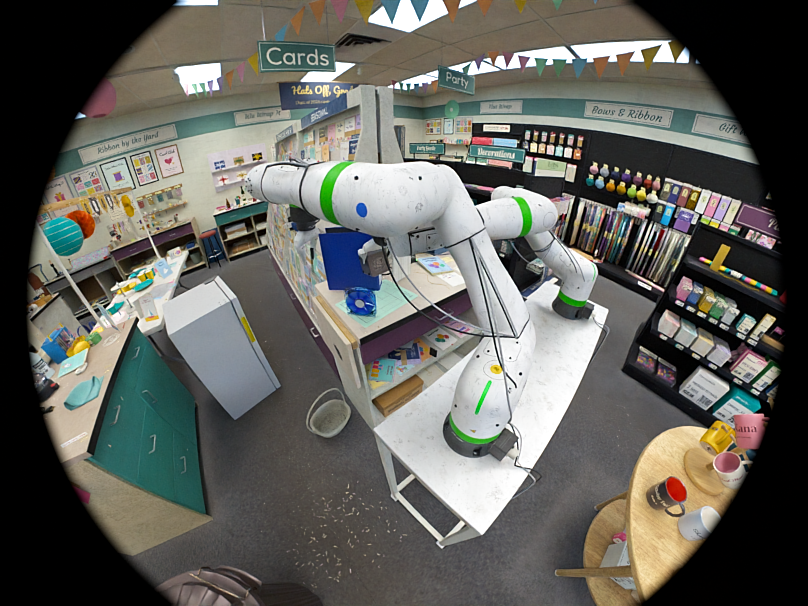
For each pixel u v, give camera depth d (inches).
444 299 43.12
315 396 67.18
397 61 104.77
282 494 43.68
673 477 16.63
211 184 137.13
